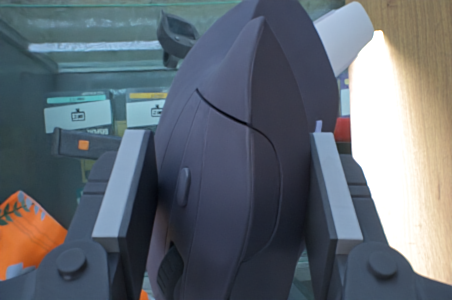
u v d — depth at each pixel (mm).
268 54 97
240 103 95
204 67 136
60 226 426
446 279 466
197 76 134
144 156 108
